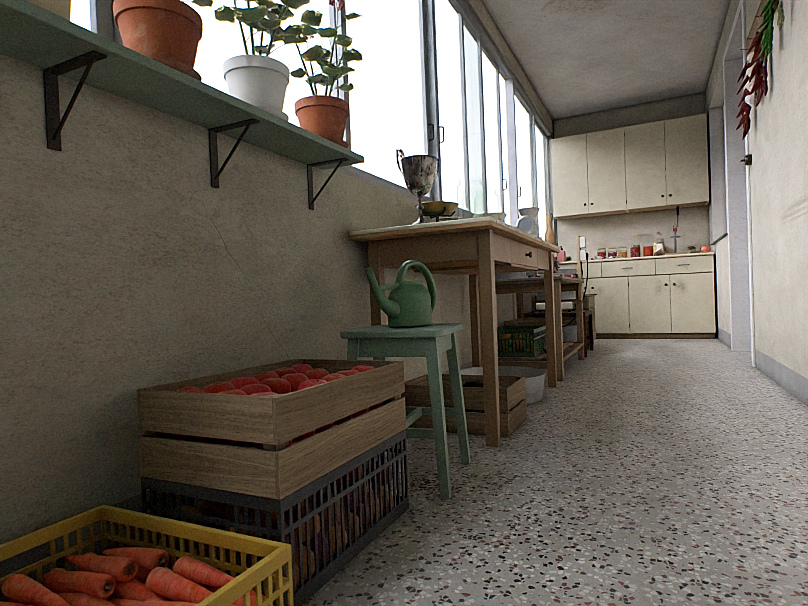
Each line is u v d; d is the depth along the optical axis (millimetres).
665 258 5233
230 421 883
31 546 841
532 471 1509
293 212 1633
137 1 1014
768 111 2690
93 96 1053
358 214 1998
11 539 896
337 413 1000
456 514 1233
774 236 2648
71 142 1010
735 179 4058
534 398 2435
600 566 974
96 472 1036
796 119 2193
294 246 1633
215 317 1329
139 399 983
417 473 1533
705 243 5542
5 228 902
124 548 883
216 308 1333
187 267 1254
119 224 1096
